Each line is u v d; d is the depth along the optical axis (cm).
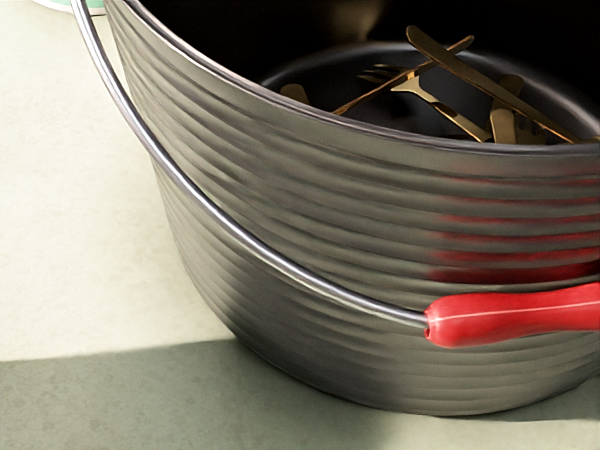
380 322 63.1
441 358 65.1
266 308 66.7
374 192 54.7
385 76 83.4
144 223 77.9
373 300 58.4
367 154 52.7
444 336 58.1
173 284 75.5
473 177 52.6
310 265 61.1
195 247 68.5
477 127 80.6
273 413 71.0
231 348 73.2
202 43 78.4
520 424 71.4
